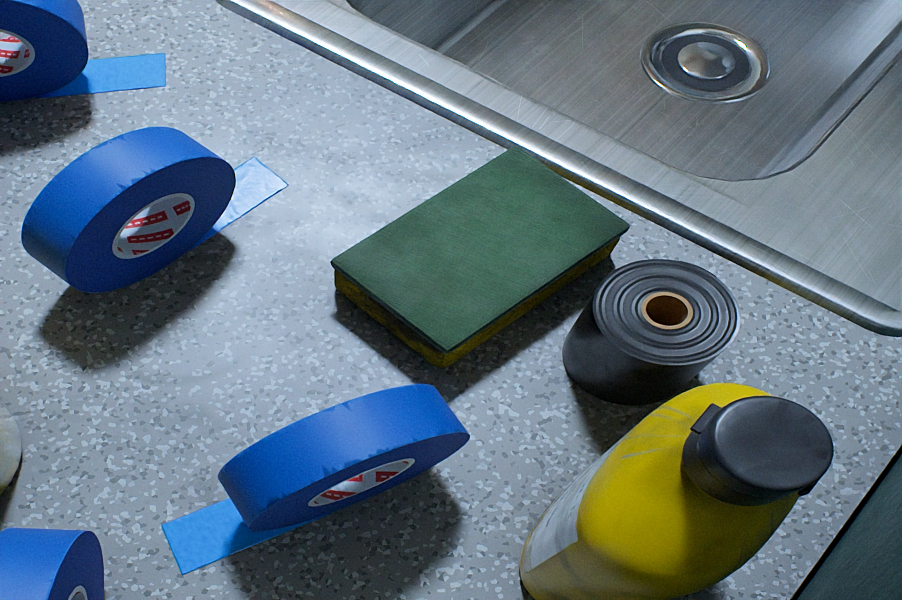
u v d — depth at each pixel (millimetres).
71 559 365
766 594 438
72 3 496
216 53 558
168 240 476
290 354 477
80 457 449
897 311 502
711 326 425
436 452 414
